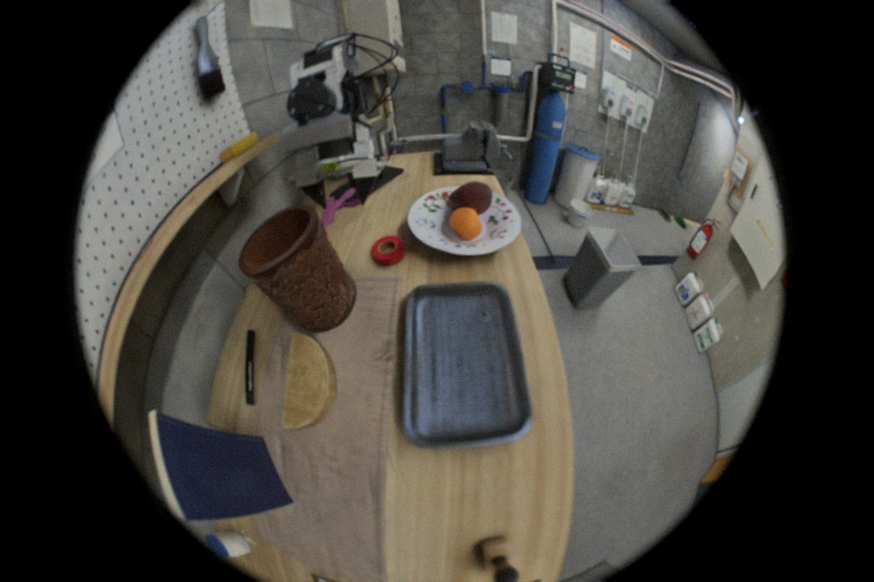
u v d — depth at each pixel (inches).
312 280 8.34
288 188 18.87
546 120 49.39
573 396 31.69
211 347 8.71
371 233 16.31
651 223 66.49
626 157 58.39
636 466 14.34
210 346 8.63
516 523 3.68
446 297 11.78
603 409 27.73
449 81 49.84
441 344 10.16
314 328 10.65
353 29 20.17
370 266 14.03
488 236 14.00
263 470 4.44
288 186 18.82
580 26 21.59
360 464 6.32
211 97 5.26
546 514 3.63
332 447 6.77
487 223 15.49
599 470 18.46
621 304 43.21
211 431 3.36
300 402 7.28
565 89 38.48
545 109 46.98
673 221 68.50
